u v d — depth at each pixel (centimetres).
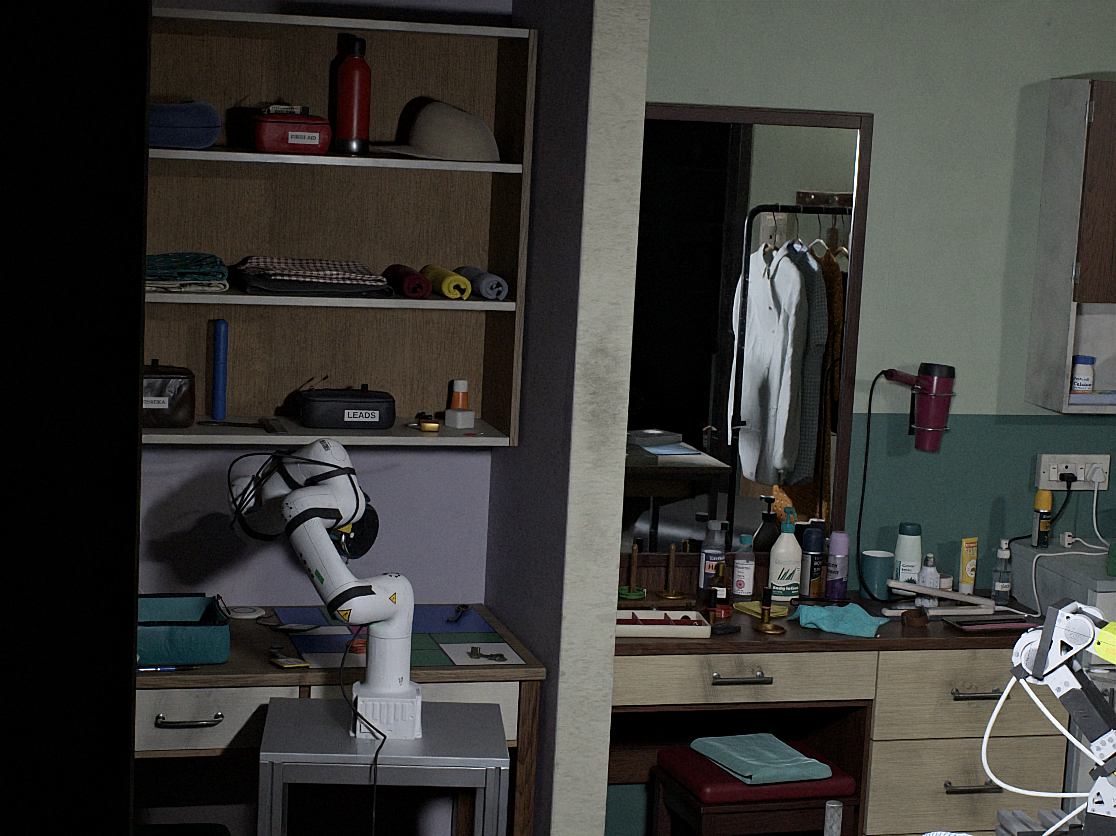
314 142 444.1
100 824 51.2
